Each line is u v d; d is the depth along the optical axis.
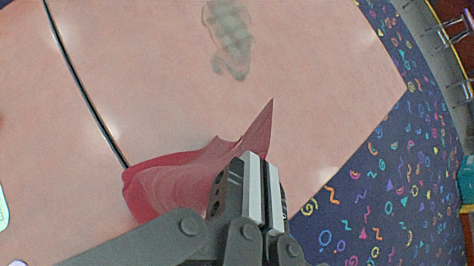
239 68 0.431
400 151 1.894
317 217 1.469
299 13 0.514
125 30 0.369
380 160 1.771
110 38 0.358
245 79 0.431
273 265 0.067
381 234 1.656
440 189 2.102
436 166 2.123
